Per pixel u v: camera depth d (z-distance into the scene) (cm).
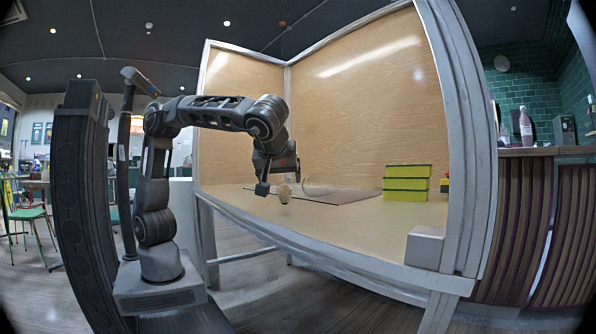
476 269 10.5
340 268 24.9
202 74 113.4
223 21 209.4
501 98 179.3
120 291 31.0
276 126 32.9
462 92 12.8
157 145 43.4
